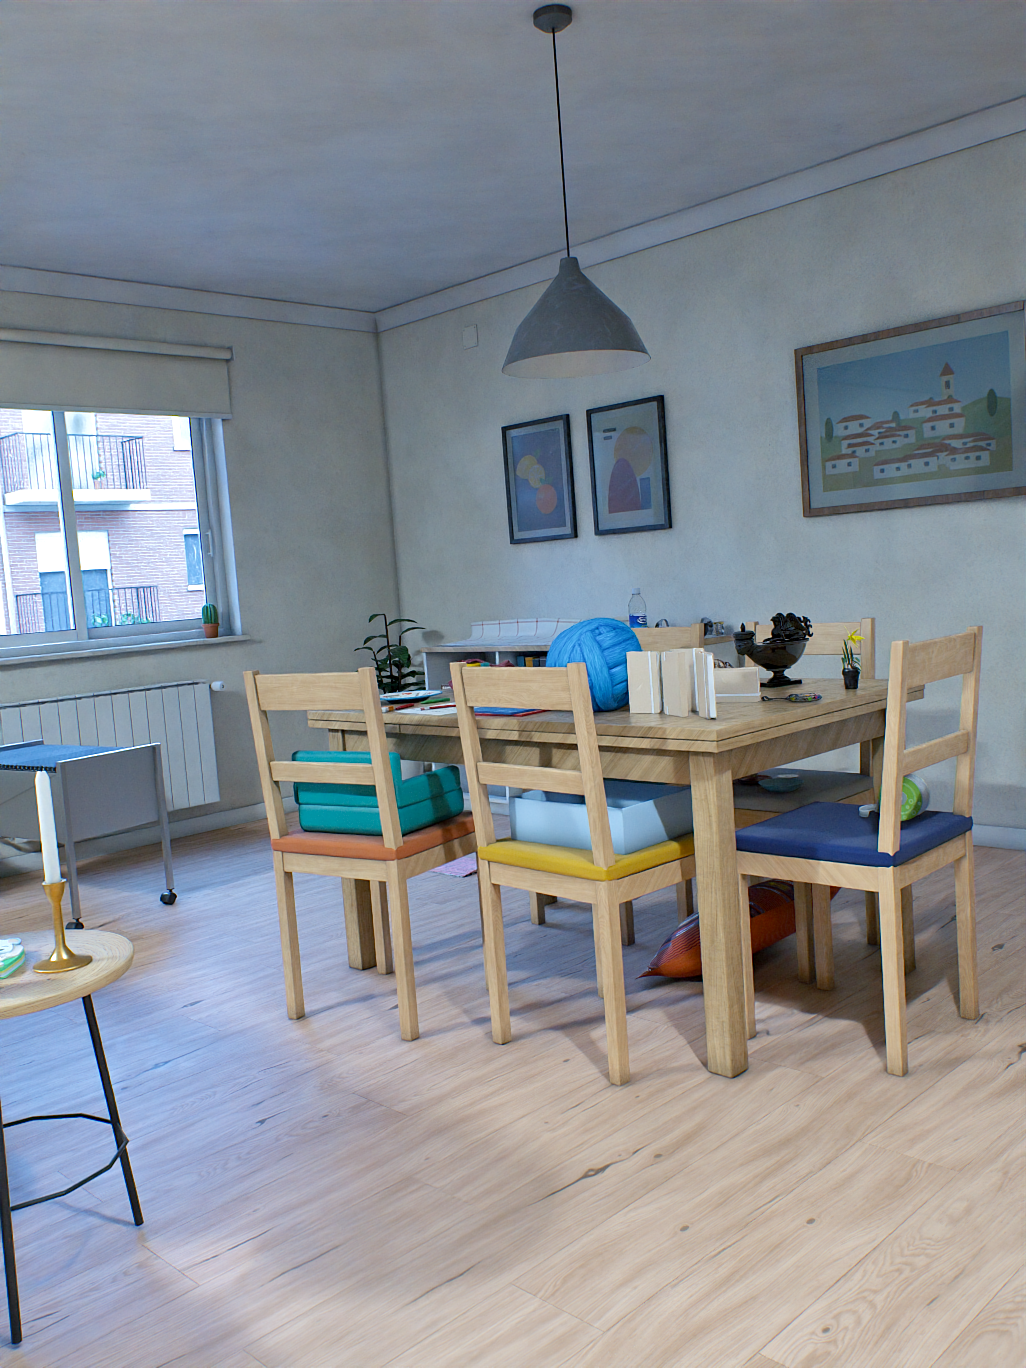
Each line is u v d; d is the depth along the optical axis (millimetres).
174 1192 2222
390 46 3185
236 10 2928
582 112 3741
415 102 3567
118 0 2837
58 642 5252
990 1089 2395
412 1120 2447
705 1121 2348
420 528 6294
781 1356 1641
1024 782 4197
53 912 1905
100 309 5273
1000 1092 2379
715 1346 1672
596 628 2815
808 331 4586
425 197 4452
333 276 5477
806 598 4724
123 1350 1762
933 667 2501
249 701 2983
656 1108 2421
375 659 5960
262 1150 2364
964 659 2615
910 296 4288
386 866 2854
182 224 4559
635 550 5300
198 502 5759
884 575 4480
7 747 4603
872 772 3282
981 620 4240
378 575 6378
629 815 2578
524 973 3301
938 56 3514
